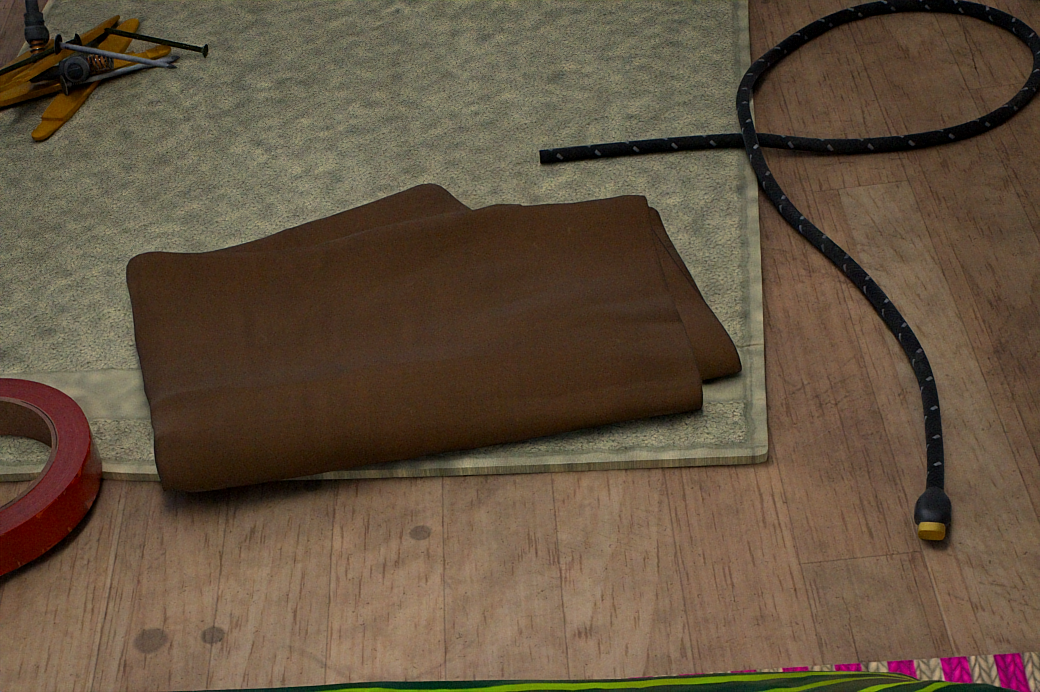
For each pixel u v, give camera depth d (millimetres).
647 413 622
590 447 625
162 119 844
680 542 590
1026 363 632
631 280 678
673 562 584
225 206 779
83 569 623
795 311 673
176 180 801
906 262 685
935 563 567
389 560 604
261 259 699
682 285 675
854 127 761
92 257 763
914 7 823
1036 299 657
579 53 834
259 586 603
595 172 756
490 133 792
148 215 782
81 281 751
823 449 614
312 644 580
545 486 620
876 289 665
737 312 670
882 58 799
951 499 587
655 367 627
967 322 653
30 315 737
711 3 851
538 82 819
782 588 568
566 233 697
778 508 595
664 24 843
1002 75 775
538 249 691
